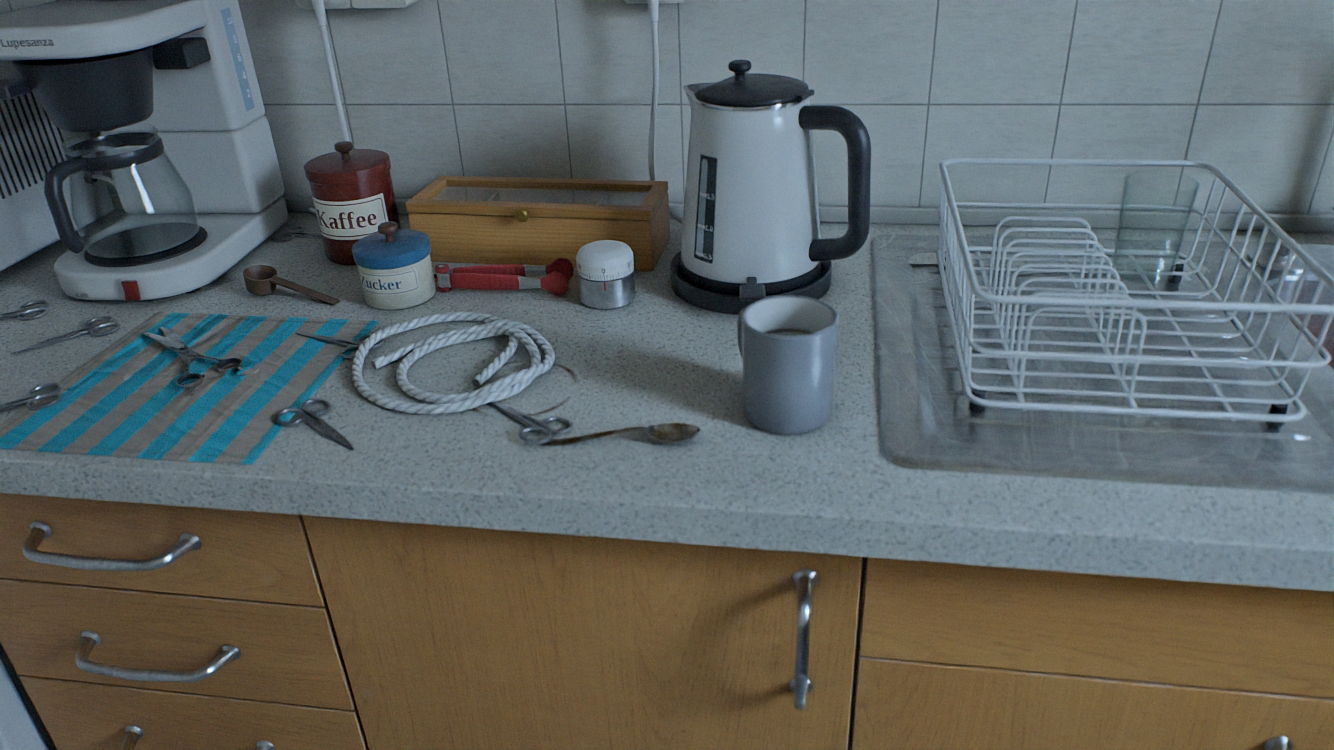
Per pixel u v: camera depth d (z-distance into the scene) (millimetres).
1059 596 776
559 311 1049
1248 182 1142
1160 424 819
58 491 847
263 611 942
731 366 928
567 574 852
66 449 847
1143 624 777
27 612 1003
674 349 963
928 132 1173
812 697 878
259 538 892
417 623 915
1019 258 1070
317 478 794
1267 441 791
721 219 994
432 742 1001
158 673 952
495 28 1196
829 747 908
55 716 1088
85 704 1067
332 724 1013
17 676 1102
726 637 859
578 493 762
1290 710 796
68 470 832
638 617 864
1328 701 785
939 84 1143
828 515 725
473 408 879
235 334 1031
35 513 925
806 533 736
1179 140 1131
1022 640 805
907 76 1145
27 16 1030
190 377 946
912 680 848
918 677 845
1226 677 790
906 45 1128
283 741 1042
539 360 939
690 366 931
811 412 810
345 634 939
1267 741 815
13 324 1079
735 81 988
